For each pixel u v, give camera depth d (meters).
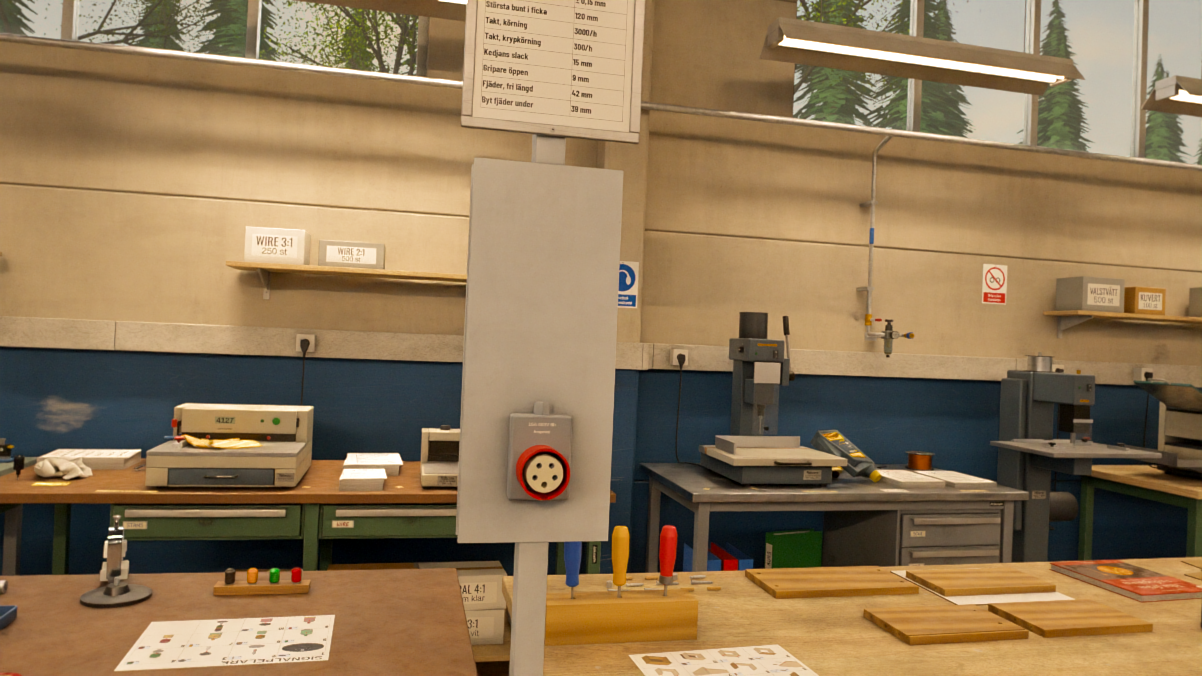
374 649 1.329
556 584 1.790
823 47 3.674
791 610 1.679
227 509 2.795
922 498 3.387
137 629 1.365
